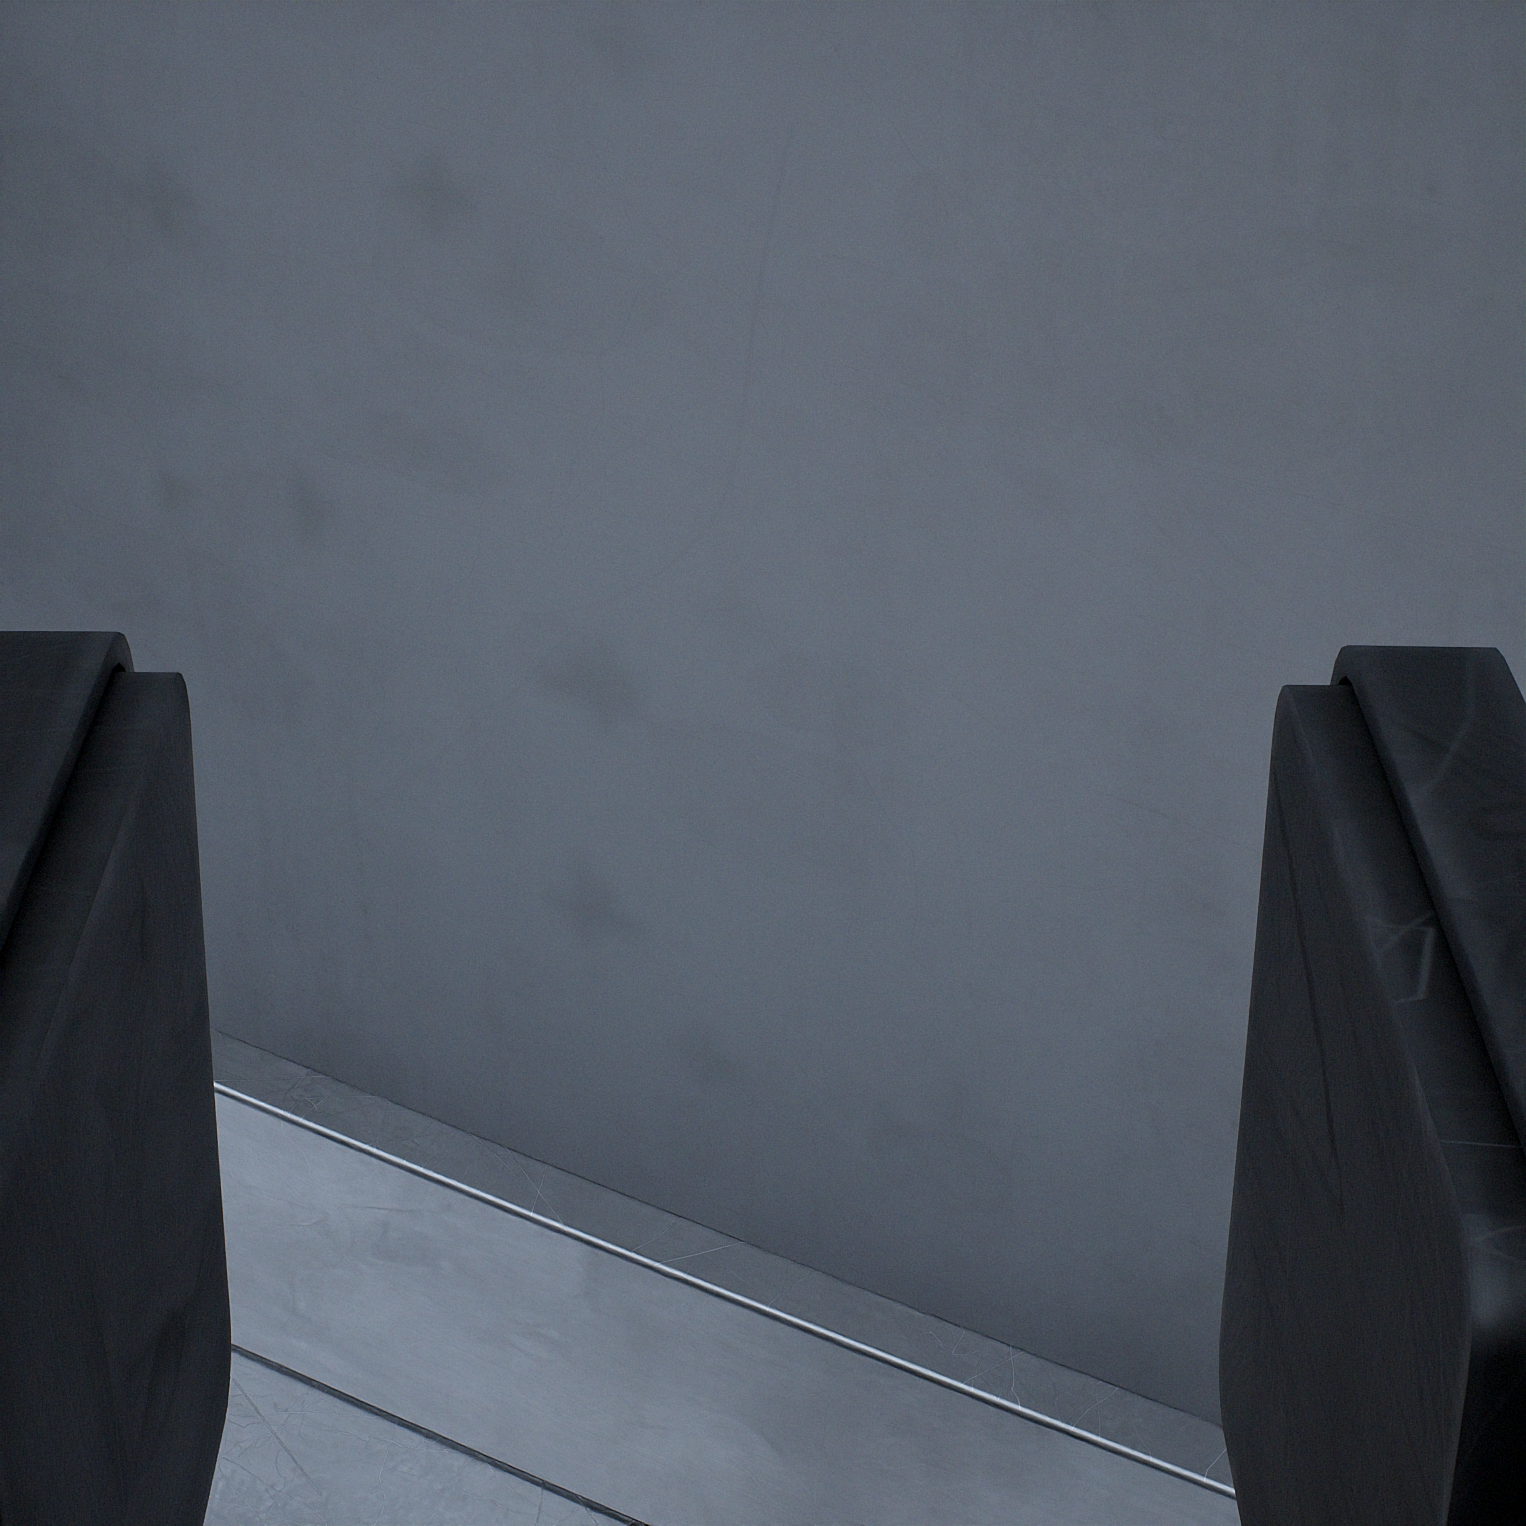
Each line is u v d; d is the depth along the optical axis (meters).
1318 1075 0.109
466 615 0.720
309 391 0.705
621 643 0.703
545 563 0.701
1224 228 0.581
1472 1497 0.087
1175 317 0.596
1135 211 0.588
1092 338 0.607
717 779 0.711
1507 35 0.536
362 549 0.724
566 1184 0.685
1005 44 0.582
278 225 0.684
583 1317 0.689
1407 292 0.571
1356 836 0.106
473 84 0.641
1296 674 0.626
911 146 0.602
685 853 0.728
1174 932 0.675
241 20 0.659
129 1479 0.107
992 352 0.619
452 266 0.668
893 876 0.703
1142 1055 0.697
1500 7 0.534
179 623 0.764
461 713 0.737
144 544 0.755
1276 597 0.619
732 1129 0.769
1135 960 0.684
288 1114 0.700
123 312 0.719
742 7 0.603
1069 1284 0.745
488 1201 0.683
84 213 0.708
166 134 0.685
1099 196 0.590
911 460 0.641
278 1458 0.732
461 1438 0.733
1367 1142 0.100
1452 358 0.574
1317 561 0.610
